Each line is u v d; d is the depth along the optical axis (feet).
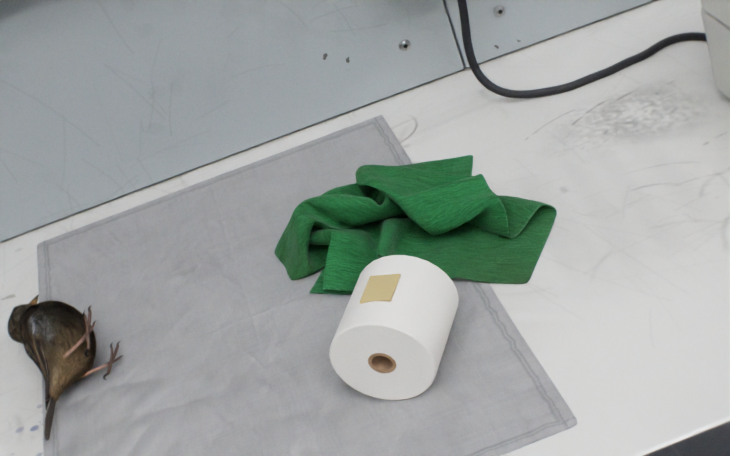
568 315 2.516
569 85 3.232
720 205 2.665
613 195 2.809
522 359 2.444
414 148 3.230
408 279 2.434
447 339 2.559
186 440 2.532
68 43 3.213
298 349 2.674
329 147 3.354
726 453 2.196
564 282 2.606
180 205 3.331
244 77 3.364
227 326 2.817
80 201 3.438
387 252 2.754
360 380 2.434
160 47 3.272
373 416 2.431
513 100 3.287
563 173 2.939
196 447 2.506
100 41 3.229
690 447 2.168
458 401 2.396
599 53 3.364
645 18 3.455
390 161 3.203
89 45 3.228
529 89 3.311
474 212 2.766
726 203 2.665
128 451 2.553
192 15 3.248
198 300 2.937
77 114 3.313
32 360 2.935
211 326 2.834
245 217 3.184
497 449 2.262
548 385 2.362
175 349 2.801
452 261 2.747
